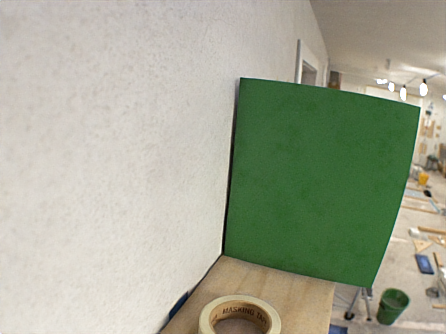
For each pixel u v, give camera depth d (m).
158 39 0.252
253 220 0.508
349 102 0.399
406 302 2.153
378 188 0.412
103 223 0.231
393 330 2.087
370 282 0.451
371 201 0.421
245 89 0.455
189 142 0.353
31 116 0.149
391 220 0.414
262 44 0.567
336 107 0.409
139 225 0.283
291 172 0.461
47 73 0.153
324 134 0.426
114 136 0.227
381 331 2.103
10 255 0.144
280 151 0.459
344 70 4.570
